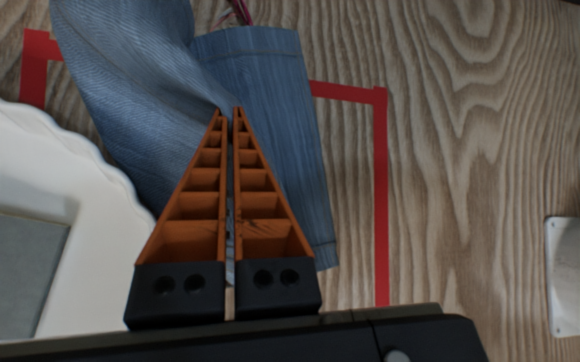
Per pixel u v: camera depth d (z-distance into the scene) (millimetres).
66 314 197
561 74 356
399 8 298
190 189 97
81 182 205
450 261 293
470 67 318
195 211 92
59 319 196
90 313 201
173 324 67
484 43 326
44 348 60
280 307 69
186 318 66
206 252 89
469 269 299
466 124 311
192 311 63
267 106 240
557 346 324
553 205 337
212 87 120
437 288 287
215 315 67
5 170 194
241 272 71
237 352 56
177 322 67
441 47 309
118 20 128
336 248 261
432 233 290
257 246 91
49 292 196
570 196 346
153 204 211
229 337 58
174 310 63
